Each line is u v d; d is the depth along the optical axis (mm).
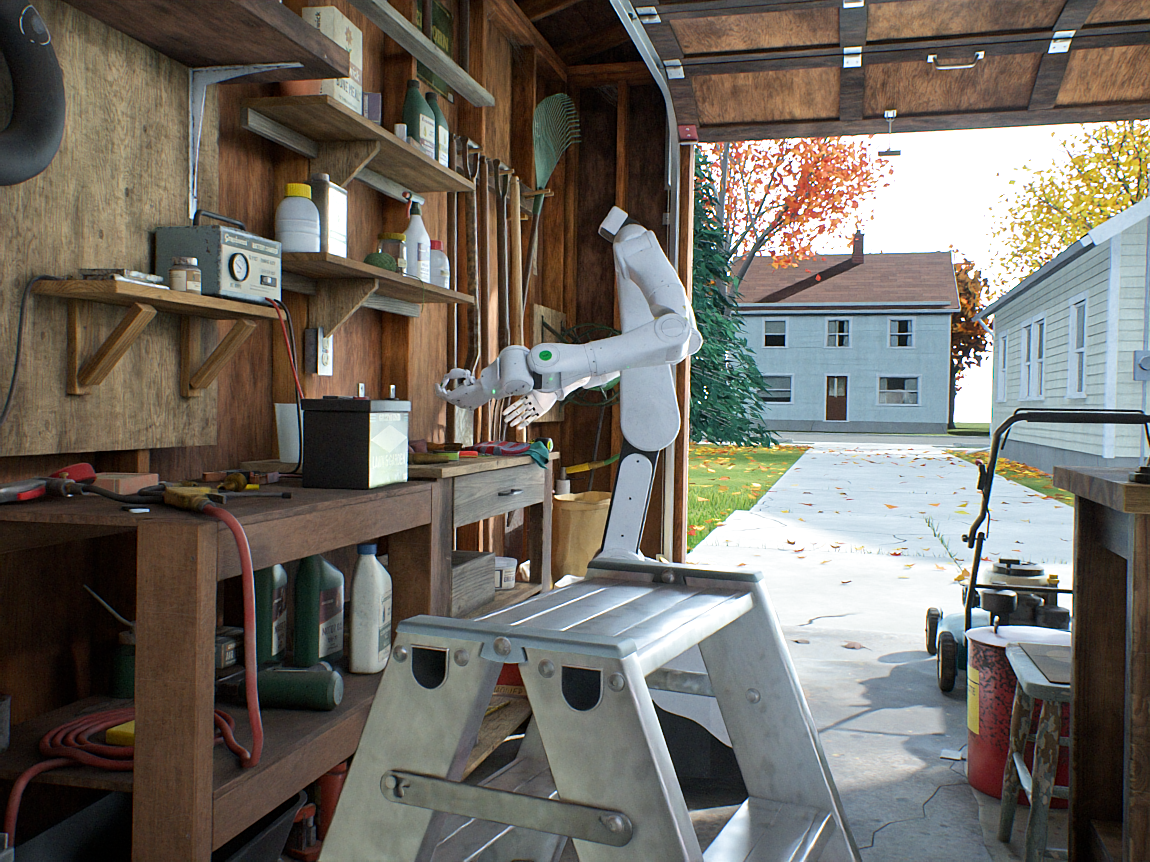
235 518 1339
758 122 4405
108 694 1769
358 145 2492
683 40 3858
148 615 1320
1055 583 3723
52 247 1708
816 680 3745
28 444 1667
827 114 4312
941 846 2353
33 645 1828
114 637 1956
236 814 1396
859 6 3480
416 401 3402
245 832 1748
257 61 1994
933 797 2646
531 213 4169
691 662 2616
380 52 3095
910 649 4264
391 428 1928
